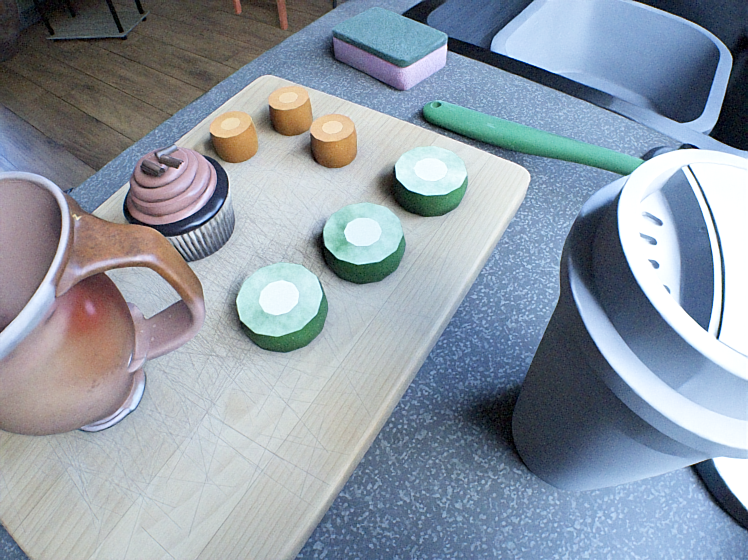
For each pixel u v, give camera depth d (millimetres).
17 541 192
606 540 205
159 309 264
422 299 261
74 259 146
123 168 368
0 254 183
